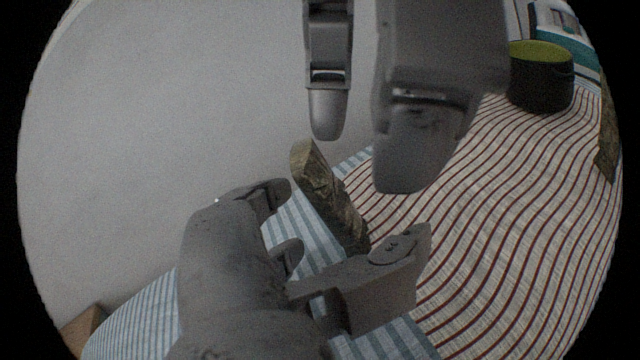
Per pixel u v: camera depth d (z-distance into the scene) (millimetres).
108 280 434
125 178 371
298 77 411
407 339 140
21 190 246
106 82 292
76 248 372
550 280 115
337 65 129
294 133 455
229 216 102
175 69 333
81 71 262
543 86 199
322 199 161
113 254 416
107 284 437
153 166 384
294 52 389
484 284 142
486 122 267
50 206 313
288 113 434
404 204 233
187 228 95
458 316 135
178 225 449
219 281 71
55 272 358
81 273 397
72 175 321
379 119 59
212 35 331
